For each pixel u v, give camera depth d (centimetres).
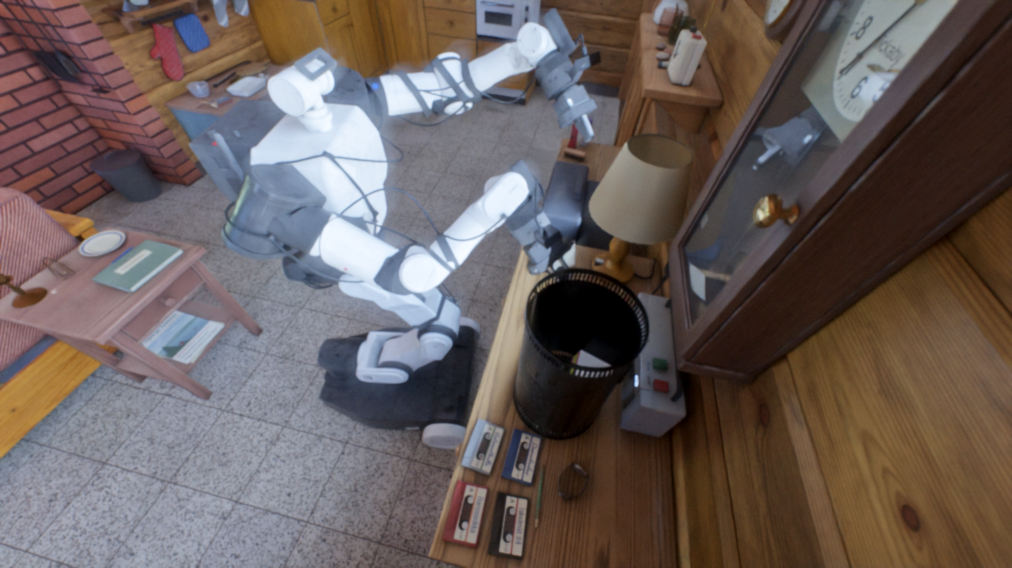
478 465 73.9
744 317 45.9
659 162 92.5
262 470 146.3
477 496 70.4
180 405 160.9
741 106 80.9
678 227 88.4
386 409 148.0
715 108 96.8
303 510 138.4
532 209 76.5
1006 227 28.3
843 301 40.5
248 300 199.1
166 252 137.2
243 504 138.6
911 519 30.6
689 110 101.9
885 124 27.1
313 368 175.7
